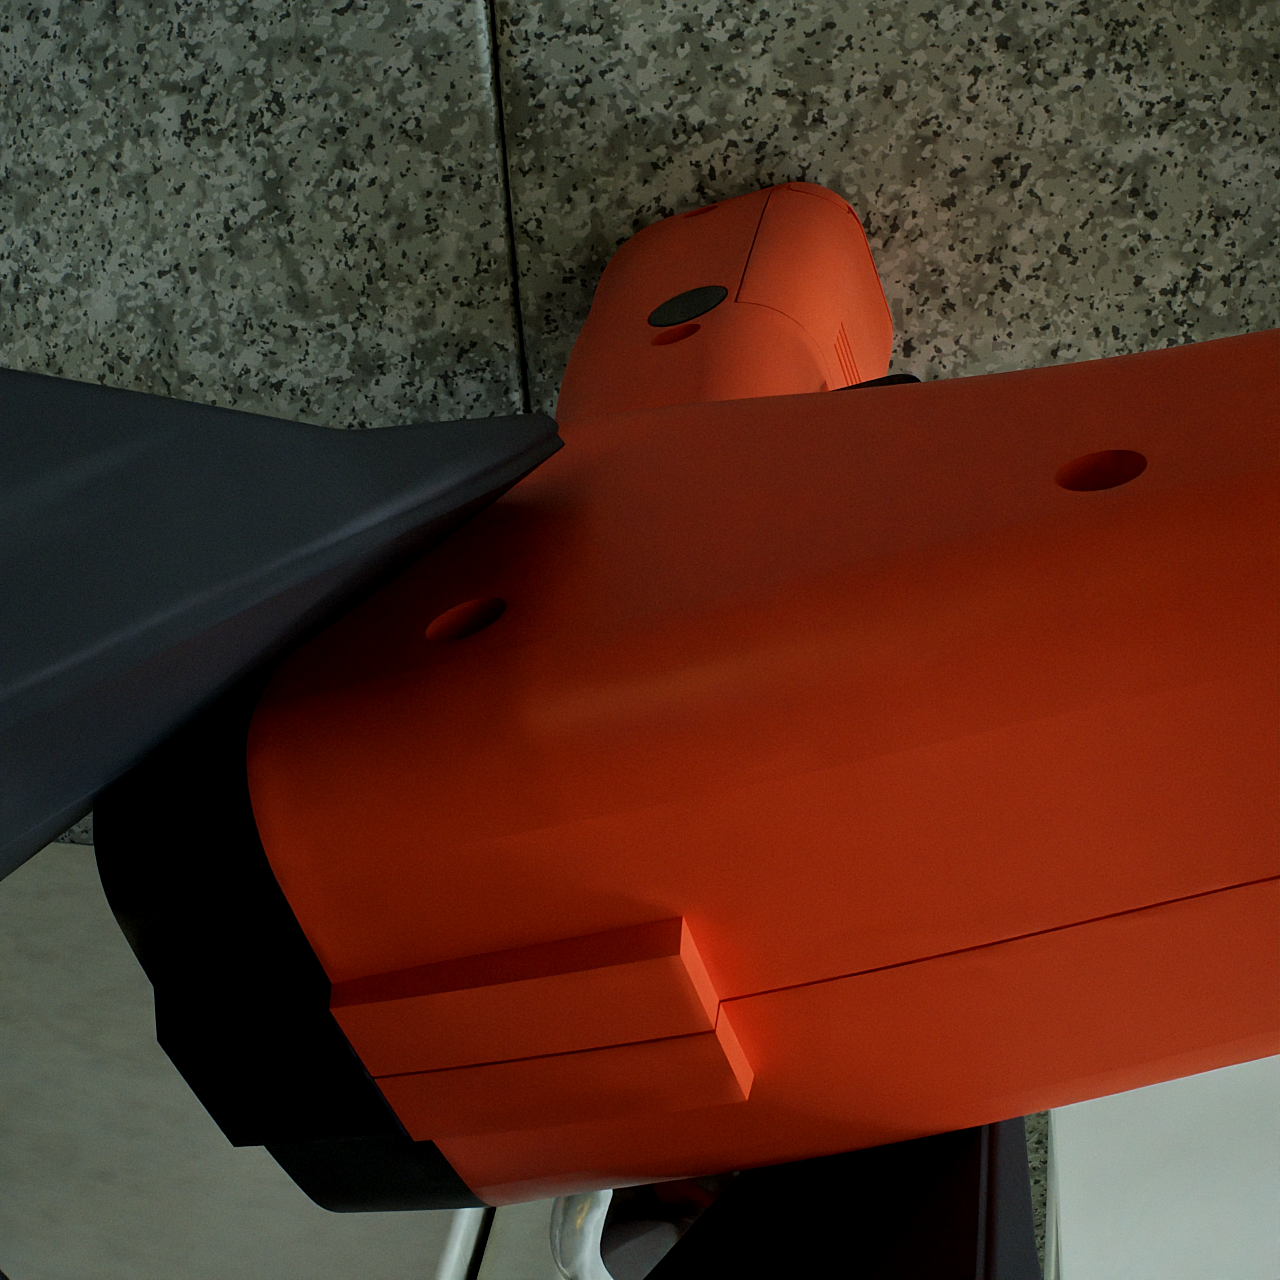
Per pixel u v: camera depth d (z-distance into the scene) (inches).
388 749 3.33
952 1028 3.37
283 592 2.68
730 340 5.78
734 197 8.44
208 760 3.49
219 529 2.57
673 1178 3.84
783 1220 3.94
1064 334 8.63
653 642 3.24
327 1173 3.90
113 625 2.19
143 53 8.43
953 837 3.11
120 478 2.41
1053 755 3.01
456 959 3.42
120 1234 8.04
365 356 9.30
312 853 3.36
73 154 8.82
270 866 3.39
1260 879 3.07
